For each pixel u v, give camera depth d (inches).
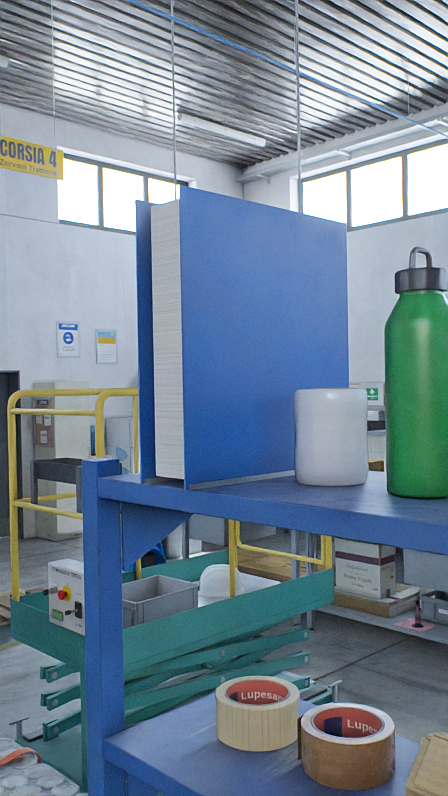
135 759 33.91
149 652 119.22
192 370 30.70
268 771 32.40
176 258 31.04
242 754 33.94
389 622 201.68
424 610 202.90
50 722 133.61
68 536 360.89
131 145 409.83
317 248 36.36
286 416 34.76
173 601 131.82
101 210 405.04
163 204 31.57
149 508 37.57
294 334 35.16
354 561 215.11
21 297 363.46
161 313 31.84
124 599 127.92
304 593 145.89
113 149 401.47
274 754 33.89
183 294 30.37
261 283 33.59
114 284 401.76
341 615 211.69
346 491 29.38
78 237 386.07
